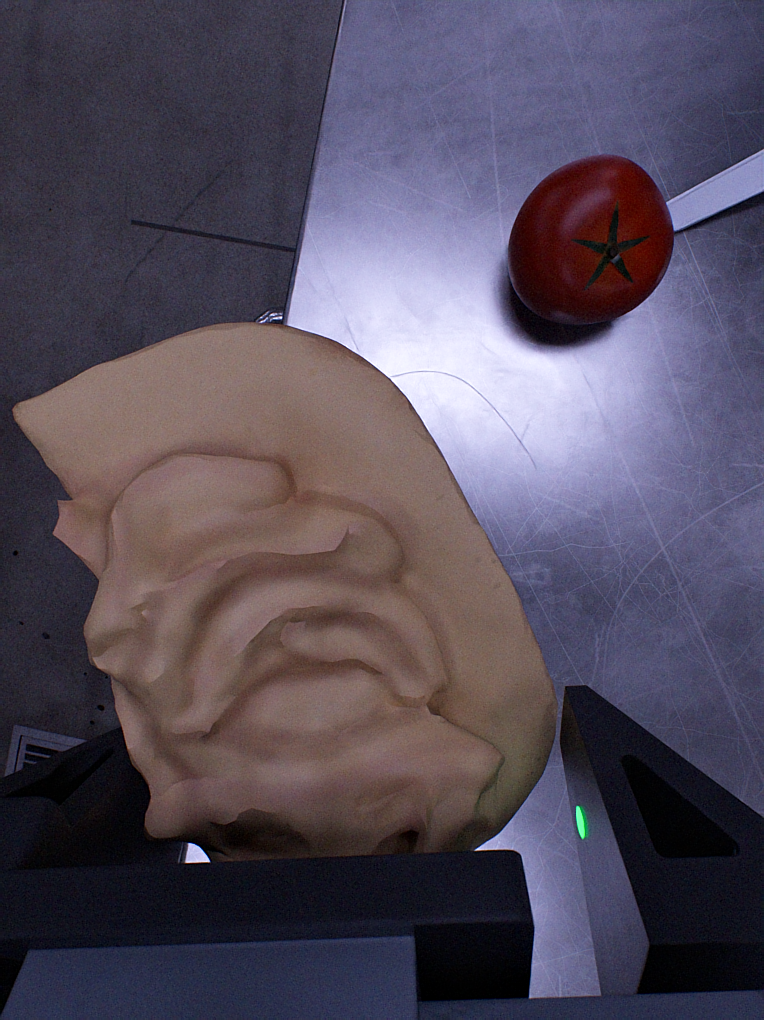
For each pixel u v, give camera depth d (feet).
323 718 0.358
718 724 0.952
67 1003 0.202
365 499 0.372
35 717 3.888
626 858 0.299
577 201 0.774
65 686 3.877
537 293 0.834
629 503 0.956
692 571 0.952
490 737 0.410
